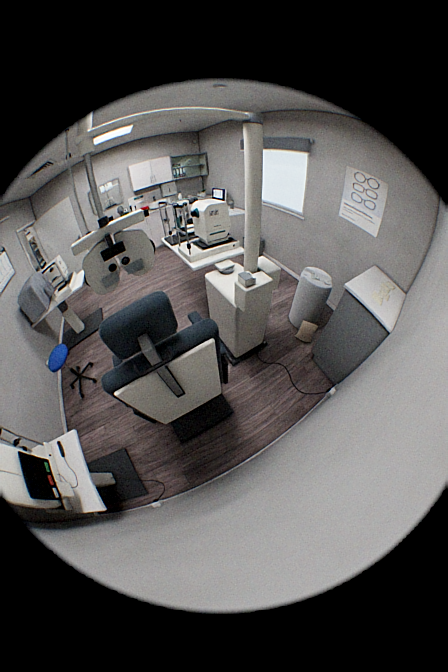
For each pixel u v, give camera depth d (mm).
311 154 872
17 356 894
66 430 1323
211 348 637
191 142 1801
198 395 896
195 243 1382
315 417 935
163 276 2650
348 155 532
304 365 1714
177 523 345
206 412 1479
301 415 1444
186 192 2914
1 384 526
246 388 1627
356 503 88
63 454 590
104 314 2290
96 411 1507
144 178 1988
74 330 2044
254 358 1791
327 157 759
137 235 577
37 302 1178
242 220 2545
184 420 1443
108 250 512
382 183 489
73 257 2411
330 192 1126
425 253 527
